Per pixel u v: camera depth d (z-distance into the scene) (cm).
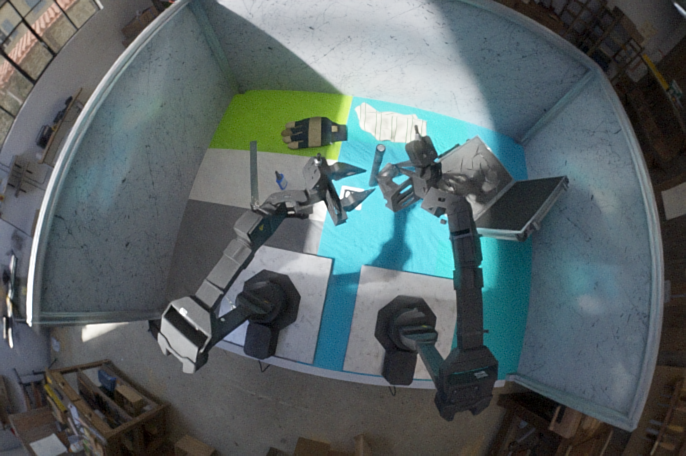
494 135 91.7
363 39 64.2
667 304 47.8
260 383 141.7
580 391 36.6
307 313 74.3
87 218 37.7
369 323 73.7
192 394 136.6
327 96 94.4
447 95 81.4
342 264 79.1
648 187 25.0
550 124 69.4
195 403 134.9
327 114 92.1
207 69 70.3
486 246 80.6
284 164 86.9
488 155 82.9
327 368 71.6
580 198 54.8
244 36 64.5
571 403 36.6
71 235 32.7
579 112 51.2
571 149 58.4
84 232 37.2
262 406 137.6
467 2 38.9
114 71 30.7
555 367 51.0
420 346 52.4
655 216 23.1
